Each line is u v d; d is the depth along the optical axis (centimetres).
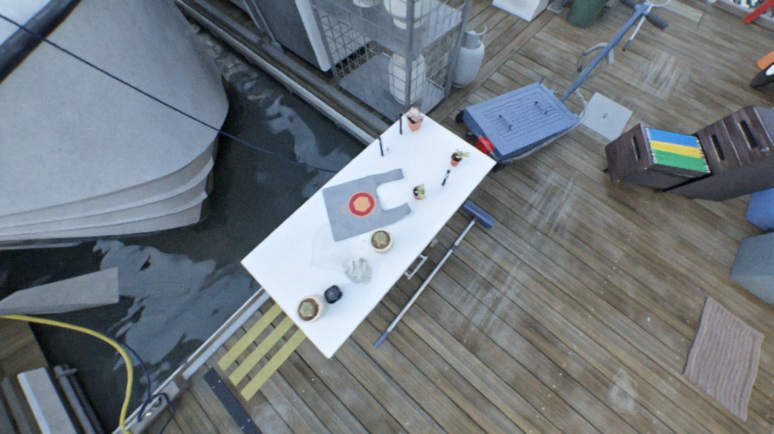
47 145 65.6
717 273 135.5
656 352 119.4
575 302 128.6
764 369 116.6
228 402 108.6
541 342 121.0
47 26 63.4
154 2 123.3
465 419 108.3
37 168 63.4
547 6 236.6
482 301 128.3
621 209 150.4
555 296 129.7
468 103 182.1
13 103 57.6
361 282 73.2
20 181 59.7
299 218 81.8
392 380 113.9
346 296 72.6
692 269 136.2
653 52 212.8
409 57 108.2
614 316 125.9
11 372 115.5
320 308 63.4
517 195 153.0
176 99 127.8
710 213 150.5
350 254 77.5
